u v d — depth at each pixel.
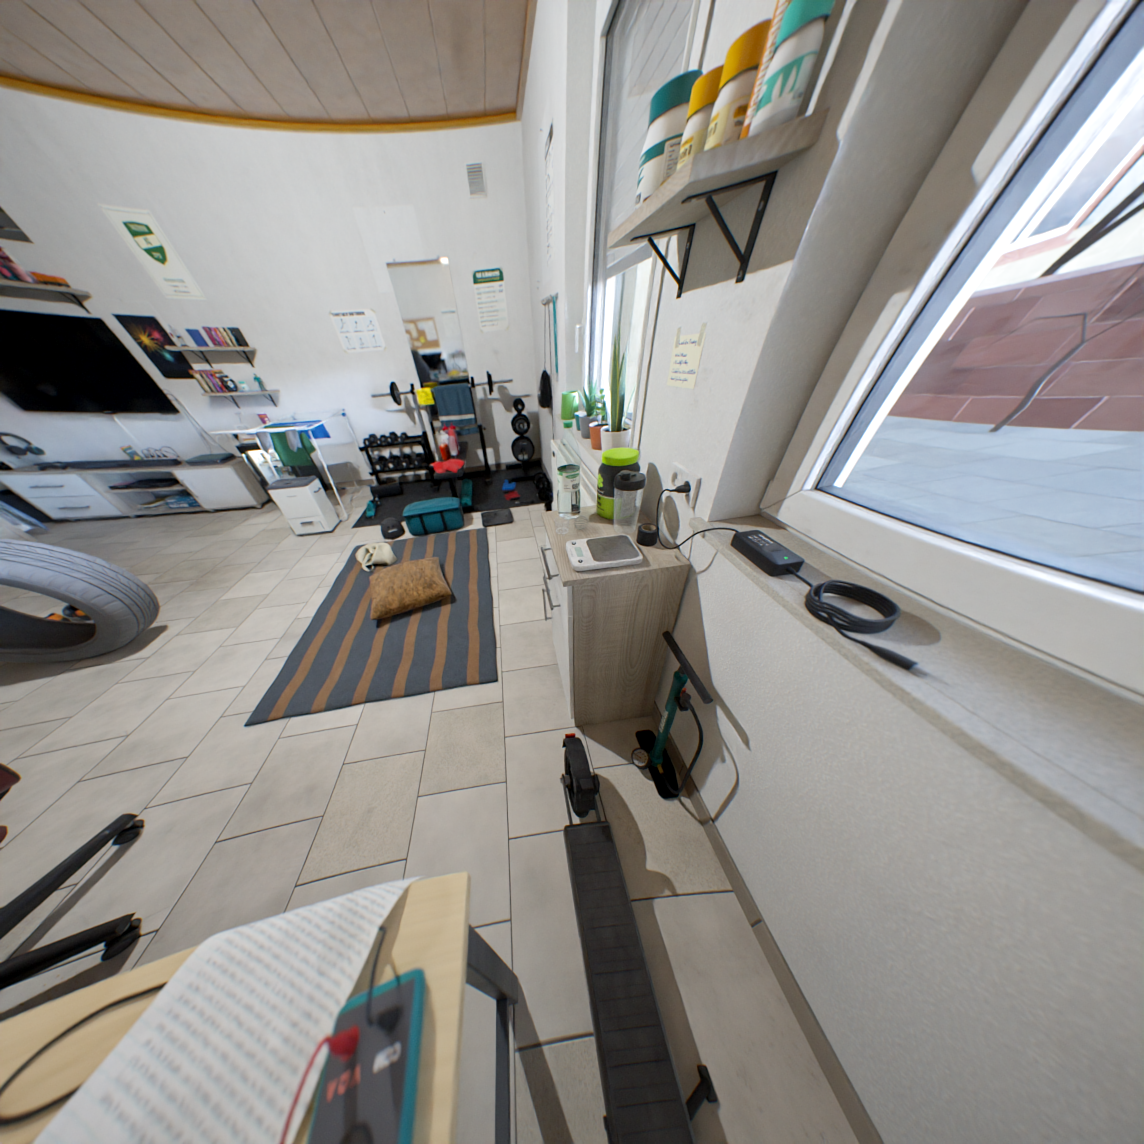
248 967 0.419
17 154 2.850
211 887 1.150
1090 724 0.413
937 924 0.521
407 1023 0.354
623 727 1.381
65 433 3.752
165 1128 0.367
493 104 2.643
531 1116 0.803
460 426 3.689
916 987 0.577
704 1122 0.789
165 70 2.406
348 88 2.427
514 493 3.562
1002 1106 0.531
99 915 1.160
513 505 3.314
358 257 3.080
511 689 1.582
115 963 1.075
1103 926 0.396
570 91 1.632
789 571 0.620
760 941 0.923
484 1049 0.855
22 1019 0.439
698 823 1.114
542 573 2.327
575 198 1.781
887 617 0.528
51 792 1.487
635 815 1.141
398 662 1.783
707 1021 0.858
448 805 1.219
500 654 1.765
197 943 1.064
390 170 2.852
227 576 2.715
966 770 0.441
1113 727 0.411
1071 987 0.431
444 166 2.859
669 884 1.012
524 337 3.487
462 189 2.922
